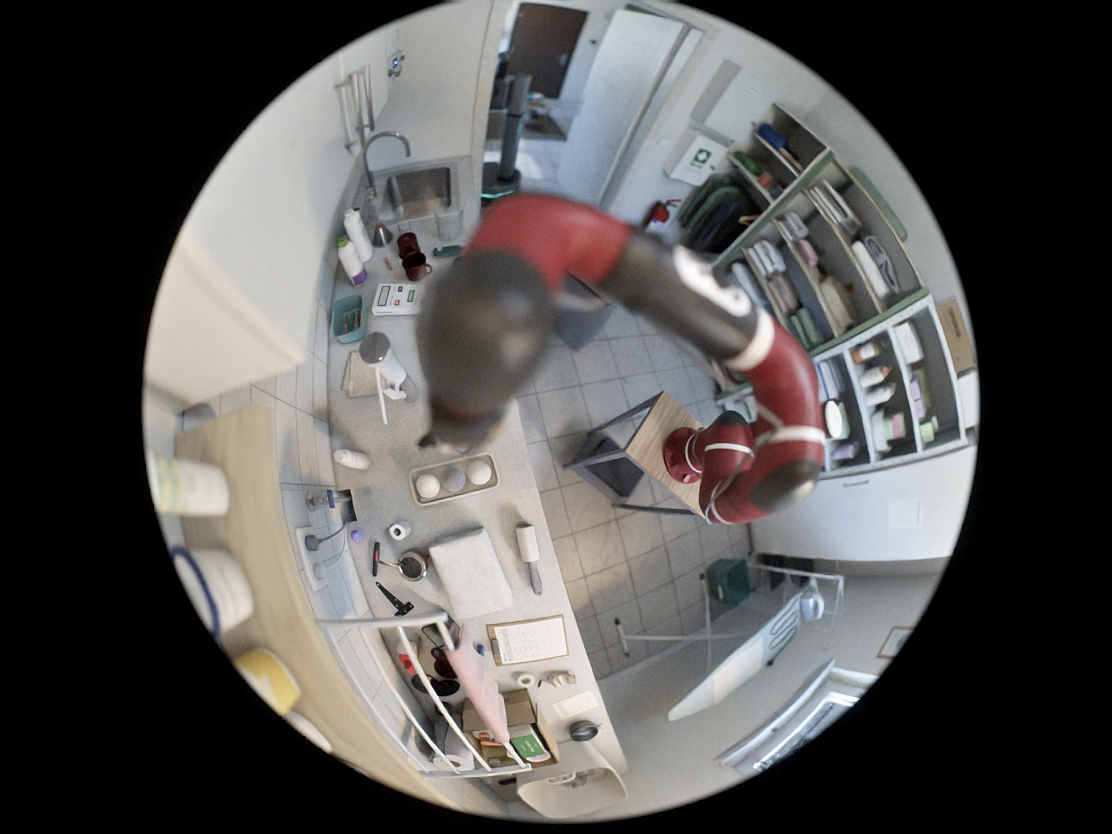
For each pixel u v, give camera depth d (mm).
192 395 156
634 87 1067
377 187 1024
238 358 169
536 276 174
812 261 1179
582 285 1460
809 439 274
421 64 547
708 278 261
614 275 261
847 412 1417
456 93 788
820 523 1296
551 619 763
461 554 673
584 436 1894
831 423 449
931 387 713
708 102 899
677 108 1029
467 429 251
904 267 724
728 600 1575
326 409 757
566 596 798
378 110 362
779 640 923
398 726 370
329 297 826
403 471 788
